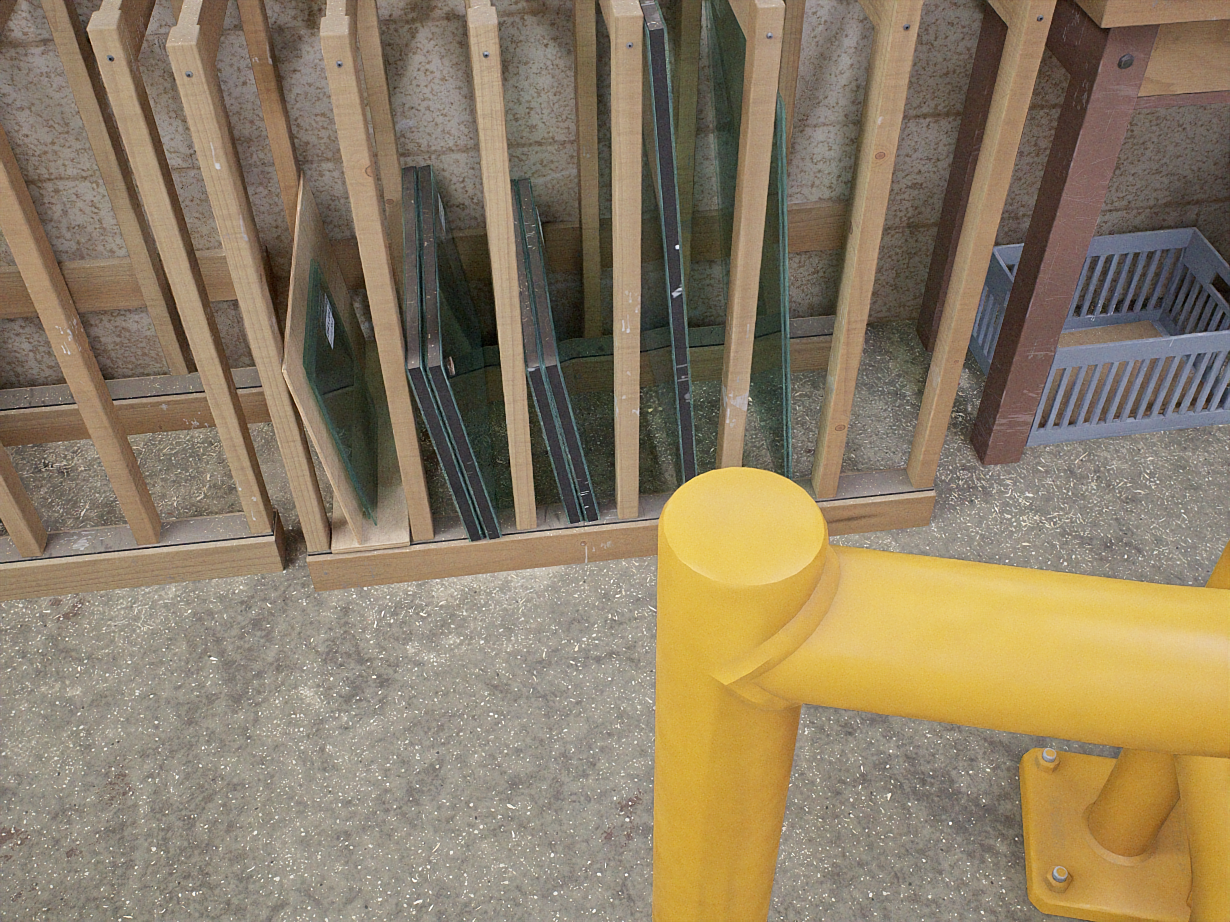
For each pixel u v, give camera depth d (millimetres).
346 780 1666
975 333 2304
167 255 1514
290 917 1528
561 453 1785
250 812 1632
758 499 569
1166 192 2258
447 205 2063
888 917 1527
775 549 546
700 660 578
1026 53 1428
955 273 1686
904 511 1964
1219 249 2375
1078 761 1649
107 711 1746
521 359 1647
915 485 1944
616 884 1559
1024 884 1558
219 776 1671
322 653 1818
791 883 1559
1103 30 1560
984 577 573
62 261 2034
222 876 1567
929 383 1830
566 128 1993
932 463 1912
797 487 576
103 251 2032
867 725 1728
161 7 1765
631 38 1347
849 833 1609
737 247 1577
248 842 1601
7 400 2104
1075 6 1652
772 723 615
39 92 1827
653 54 1350
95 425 1687
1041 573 580
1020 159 2161
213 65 1382
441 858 1584
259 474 1832
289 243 2072
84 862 1581
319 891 1553
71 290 2051
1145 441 2143
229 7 1778
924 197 2190
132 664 1804
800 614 558
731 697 591
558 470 1809
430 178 1947
